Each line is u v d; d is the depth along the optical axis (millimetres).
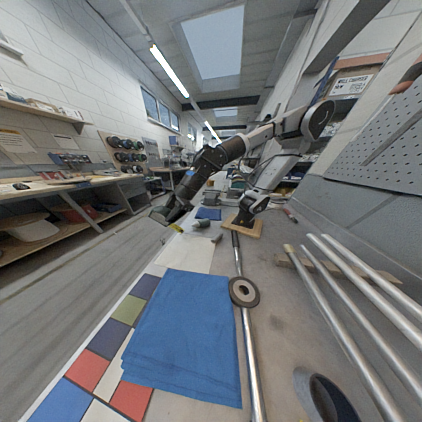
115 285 902
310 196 567
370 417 119
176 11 1471
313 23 957
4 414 443
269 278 260
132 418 116
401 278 236
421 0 898
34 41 1114
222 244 364
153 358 149
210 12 1474
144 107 2489
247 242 374
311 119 211
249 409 122
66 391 129
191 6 1422
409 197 261
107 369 143
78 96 1482
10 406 457
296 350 161
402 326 160
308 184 600
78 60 1418
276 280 256
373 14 571
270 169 327
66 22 1271
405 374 123
